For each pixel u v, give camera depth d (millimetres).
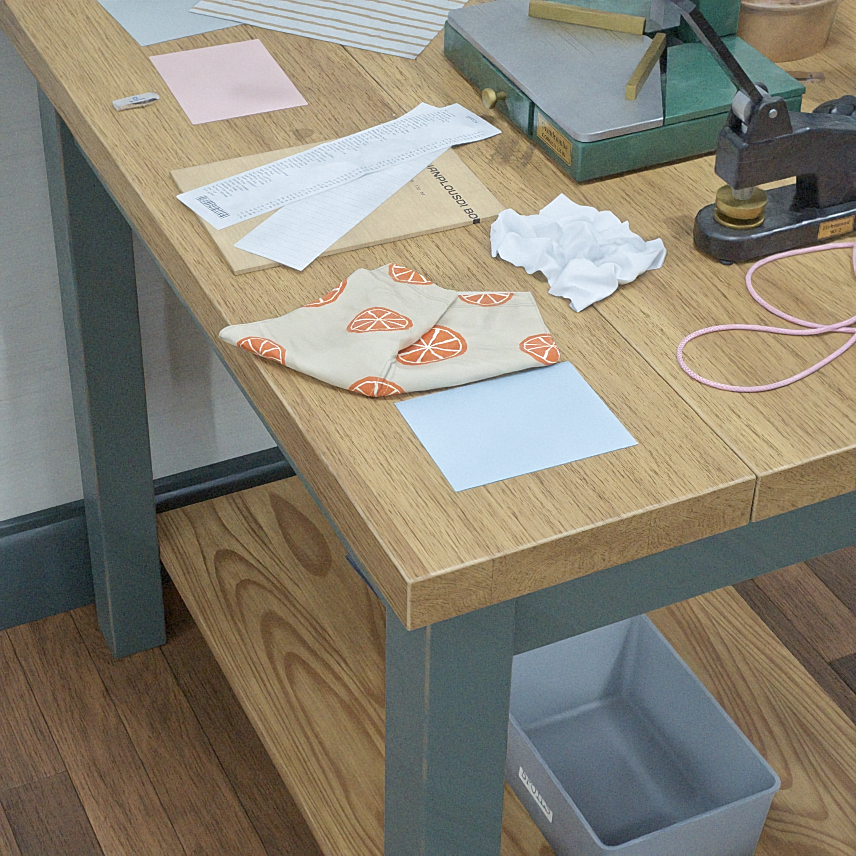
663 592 1433
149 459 2265
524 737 1951
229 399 2437
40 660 2420
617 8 1804
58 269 2138
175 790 2254
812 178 1551
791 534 1461
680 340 1461
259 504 2421
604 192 1633
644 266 1516
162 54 1820
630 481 1324
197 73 1788
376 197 1609
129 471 2262
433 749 1393
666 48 1799
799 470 1349
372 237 1560
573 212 1604
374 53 1831
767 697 2170
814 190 1557
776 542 1459
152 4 1903
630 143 1635
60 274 2135
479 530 1280
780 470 1341
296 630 2241
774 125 1492
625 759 2088
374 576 1298
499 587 1280
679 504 1313
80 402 2212
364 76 1792
